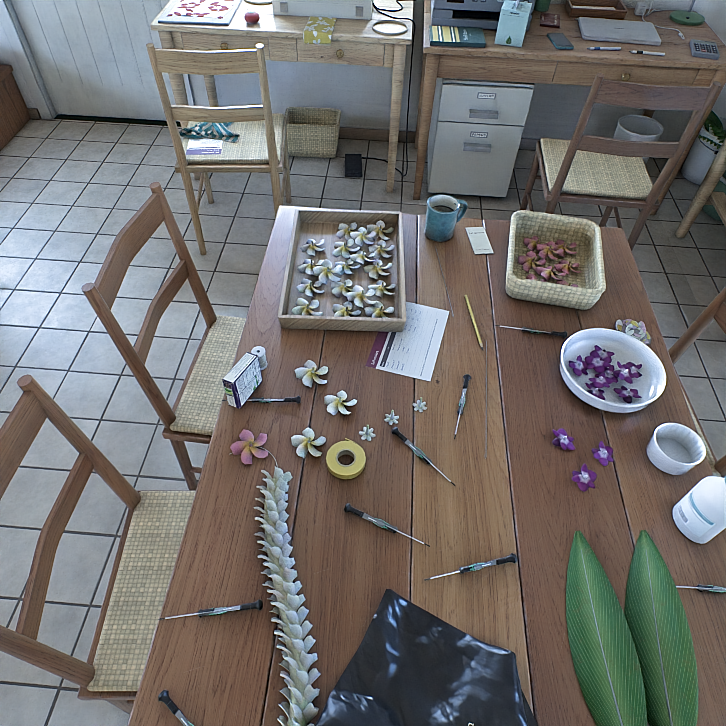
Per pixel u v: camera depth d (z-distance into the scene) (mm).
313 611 861
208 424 1428
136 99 3224
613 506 985
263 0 2551
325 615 858
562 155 2312
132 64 3074
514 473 1023
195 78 3065
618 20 2471
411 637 838
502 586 892
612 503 989
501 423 1092
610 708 778
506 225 1503
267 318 1260
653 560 909
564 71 2345
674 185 3006
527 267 1374
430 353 1204
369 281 1336
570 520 966
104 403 2010
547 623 858
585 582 890
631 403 1116
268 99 2008
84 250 2550
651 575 894
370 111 3129
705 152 2896
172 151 3110
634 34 2371
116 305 2329
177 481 1819
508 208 2836
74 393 2035
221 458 1029
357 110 3131
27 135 3185
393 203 2843
